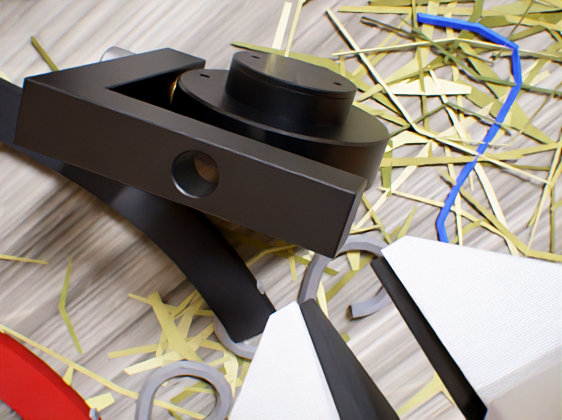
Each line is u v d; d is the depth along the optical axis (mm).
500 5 263
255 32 261
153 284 293
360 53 264
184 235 279
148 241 286
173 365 301
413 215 287
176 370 300
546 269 77
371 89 269
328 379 84
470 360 71
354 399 80
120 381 307
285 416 79
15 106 258
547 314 71
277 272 294
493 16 263
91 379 306
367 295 300
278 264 293
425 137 277
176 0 256
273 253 290
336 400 81
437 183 285
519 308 74
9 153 271
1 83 256
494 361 69
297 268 294
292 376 85
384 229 288
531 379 59
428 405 320
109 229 283
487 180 285
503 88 272
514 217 292
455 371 75
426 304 83
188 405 313
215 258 283
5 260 285
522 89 273
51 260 286
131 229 284
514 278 79
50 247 285
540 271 77
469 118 275
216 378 302
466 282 83
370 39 264
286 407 81
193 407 313
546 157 284
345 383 82
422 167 282
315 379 82
